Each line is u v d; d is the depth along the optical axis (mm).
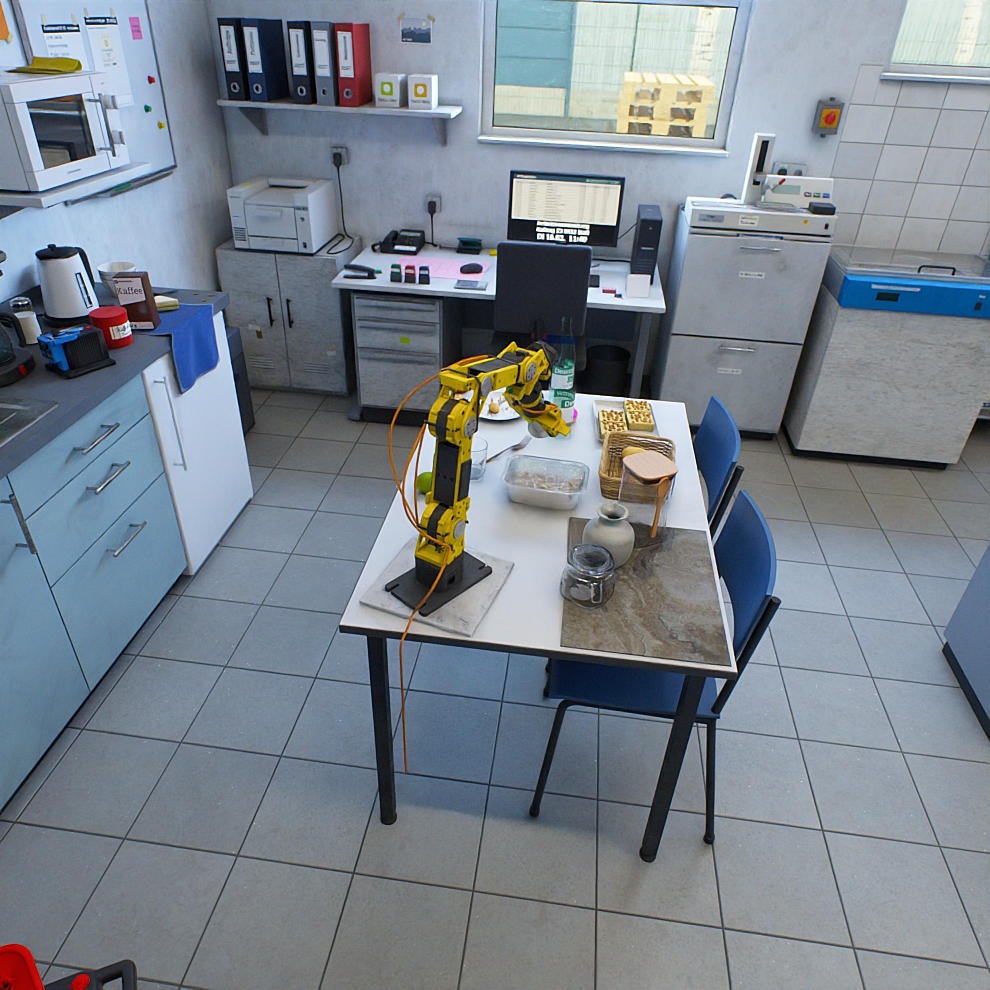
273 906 1755
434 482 1508
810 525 3167
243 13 3465
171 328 2362
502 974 1649
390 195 3830
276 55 3426
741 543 1794
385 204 3858
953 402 3367
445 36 3411
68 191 2094
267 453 3504
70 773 2033
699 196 3642
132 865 1825
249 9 3453
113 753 2091
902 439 3496
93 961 1641
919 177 3474
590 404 2392
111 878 1796
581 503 1907
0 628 1758
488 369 1476
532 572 1665
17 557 1790
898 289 3110
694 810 2008
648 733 2218
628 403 2328
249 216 3534
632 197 3684
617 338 3984
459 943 1701
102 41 2742
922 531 3161
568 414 2140
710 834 1910
